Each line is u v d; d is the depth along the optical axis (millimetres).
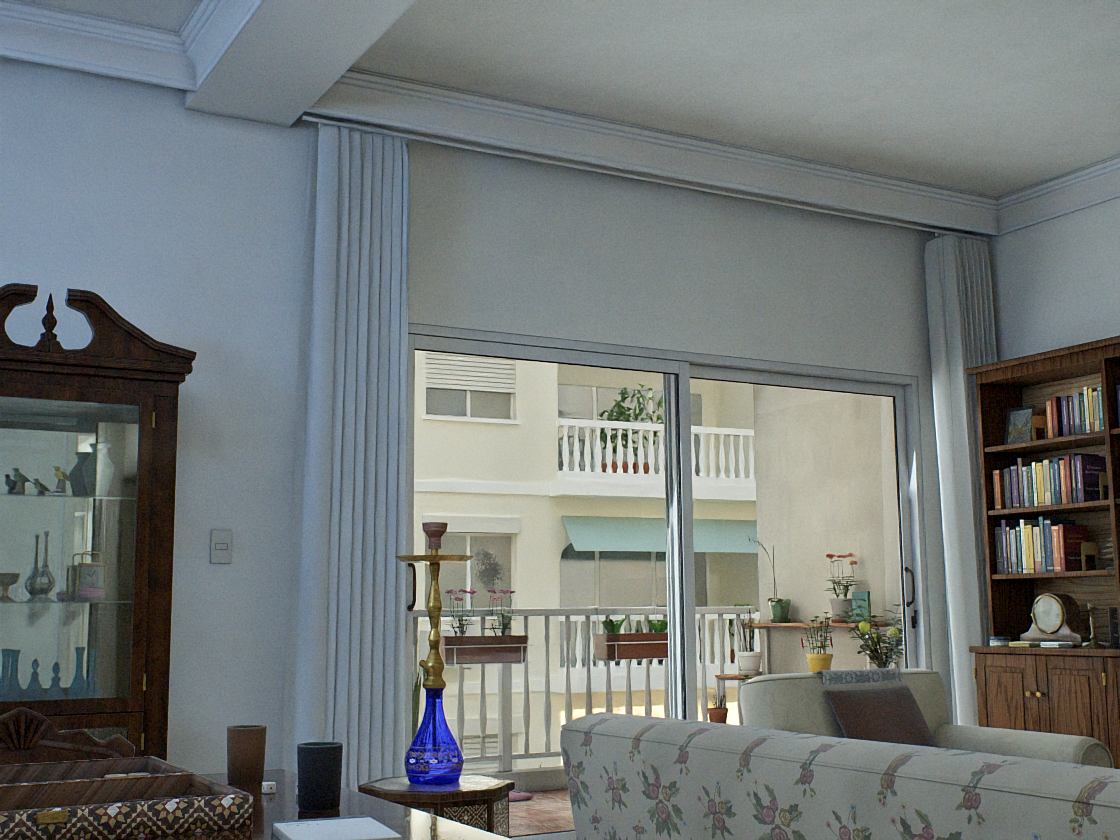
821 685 4368
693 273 6014
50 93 4717
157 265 4824
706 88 5214
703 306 6017
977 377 6392
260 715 4794
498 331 5481
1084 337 6243
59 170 4698
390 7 4138
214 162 4980
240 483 4869
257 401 4941
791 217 6345
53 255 4650
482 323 5449
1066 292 6350
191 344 4847
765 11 4550
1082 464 5891
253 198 5037
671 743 2987
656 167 5721
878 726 4263
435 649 3642
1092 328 6206
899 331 6595
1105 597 6023
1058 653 5719
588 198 5787
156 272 4819
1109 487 5702
